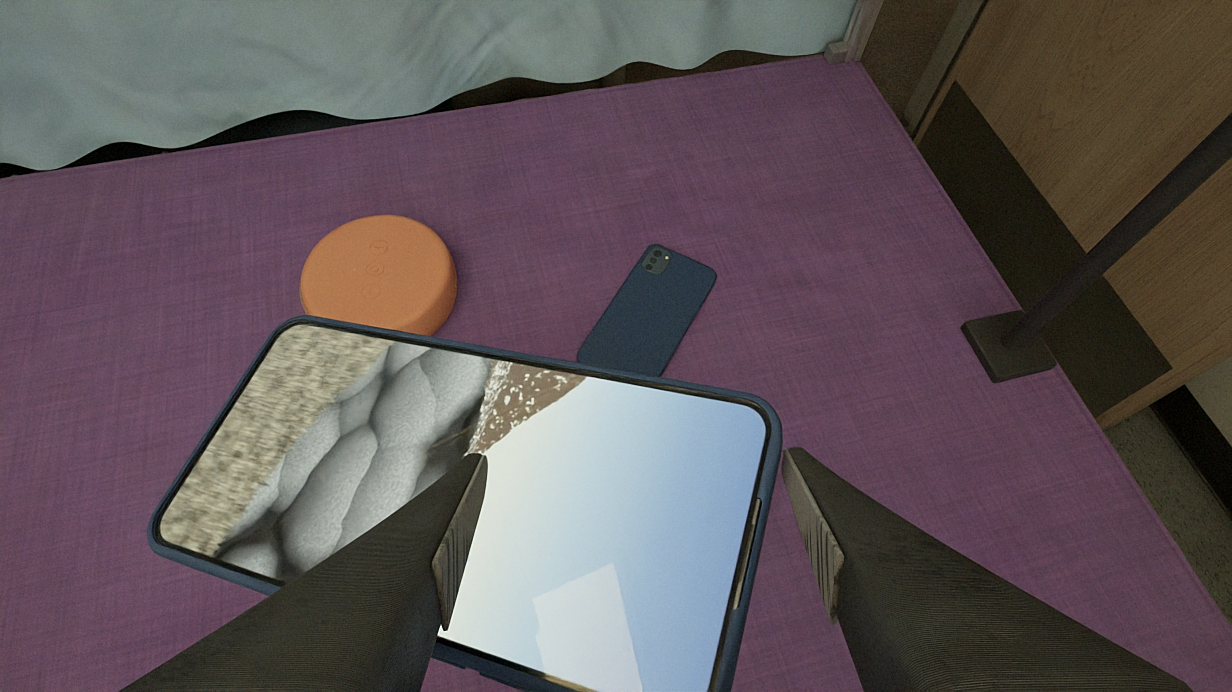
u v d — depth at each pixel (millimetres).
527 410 168
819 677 482
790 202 702
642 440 158
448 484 146
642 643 134
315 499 167
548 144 729
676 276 637
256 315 610
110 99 657
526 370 175
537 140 731
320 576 115
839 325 629
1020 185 1628
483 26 712
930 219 698
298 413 183
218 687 91
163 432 553
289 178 691
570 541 148
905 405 591
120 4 585
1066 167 1495
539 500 155
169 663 96
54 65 625
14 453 539
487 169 708
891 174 727
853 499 135
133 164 692
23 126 642
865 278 657
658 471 153
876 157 739
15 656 469
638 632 135
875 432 577
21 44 601
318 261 591
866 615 108
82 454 541
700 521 145
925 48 2234
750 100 776
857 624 112
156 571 500
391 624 104
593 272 648
